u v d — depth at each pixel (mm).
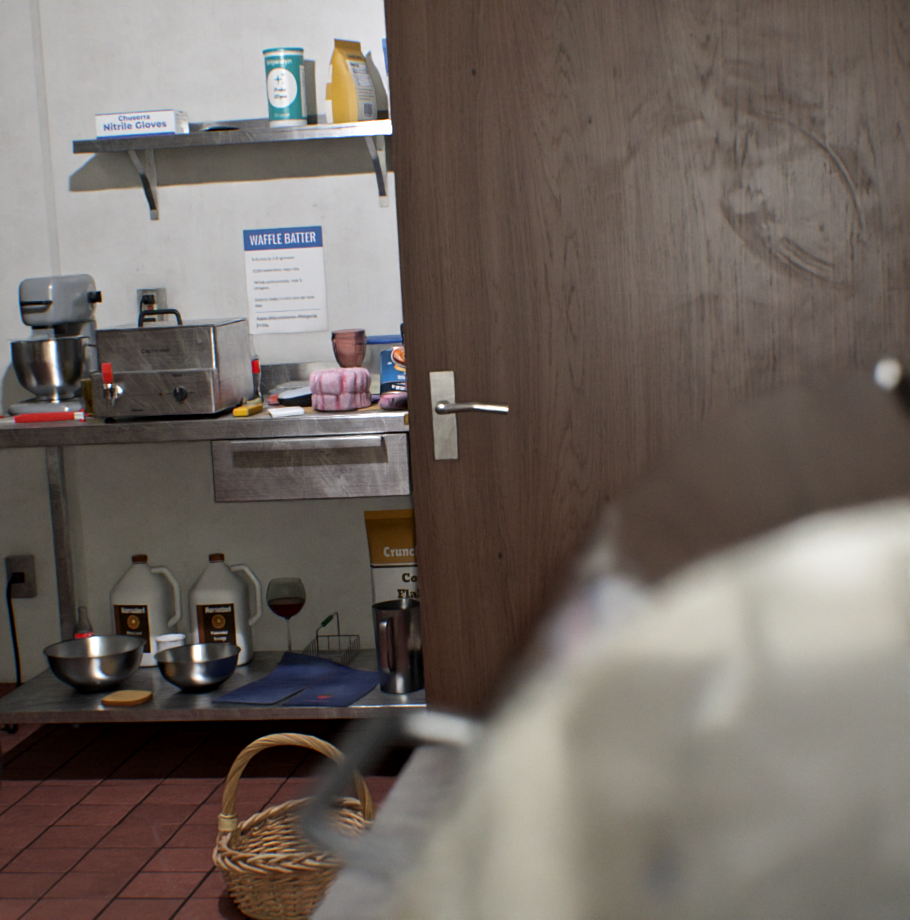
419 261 3179
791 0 3033
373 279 5078
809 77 3045
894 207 3052
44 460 5286
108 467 5260
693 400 3141
